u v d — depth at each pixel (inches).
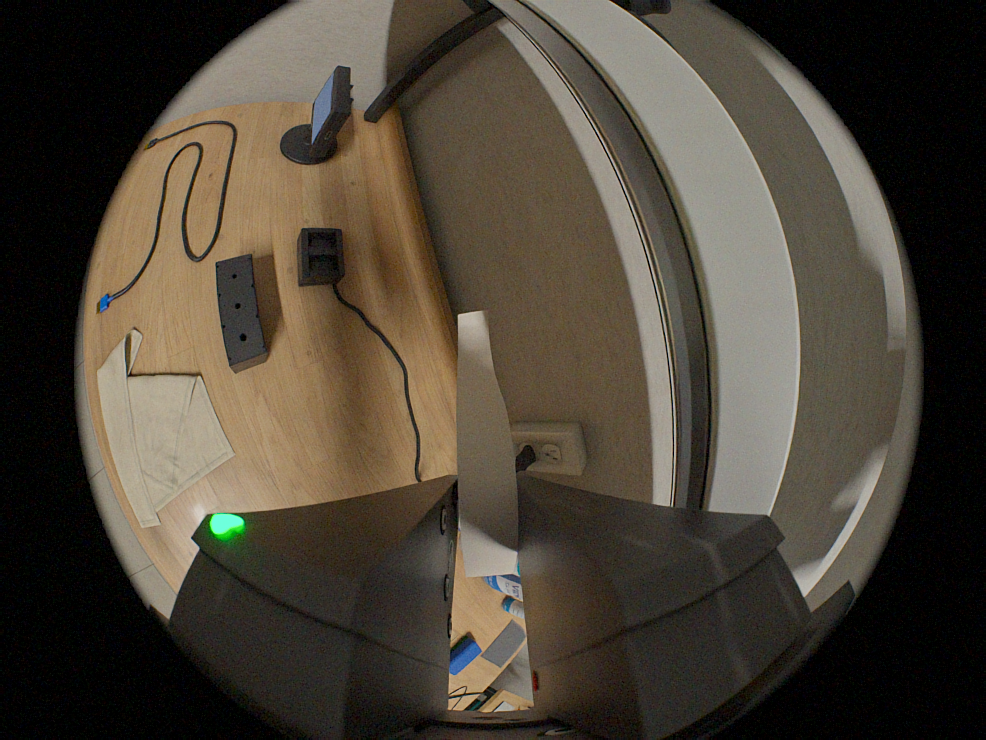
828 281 4.06
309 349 10.85
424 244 14.33
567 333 12.73
